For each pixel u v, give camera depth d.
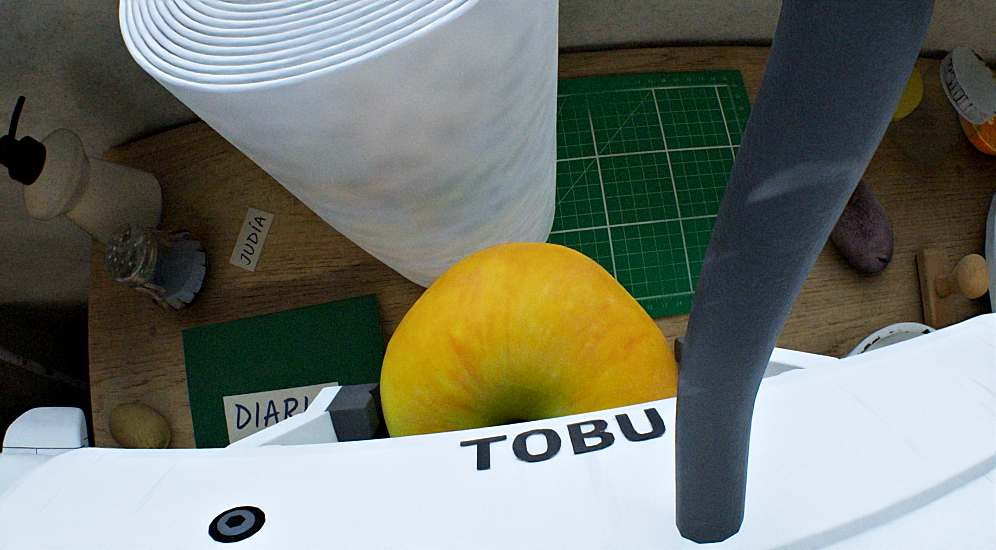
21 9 0.234
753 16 0.374
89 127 0.412
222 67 0.107
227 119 0.123
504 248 0.119
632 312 0.114
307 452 0.081
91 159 0.338
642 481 0.060
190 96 0.113
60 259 0.774
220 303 0.400
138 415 0.352
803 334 0.356
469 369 0.107
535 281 0.109
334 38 0.106
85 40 0.296
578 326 0.106
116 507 0.067
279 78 0.106
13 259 0.723
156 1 0.116
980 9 0.299
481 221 0.229
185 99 0.118
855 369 0.071
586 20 0.385
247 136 0.133
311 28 0.107
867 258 0.331
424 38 0.107
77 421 0.228
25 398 1.160
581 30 0.398
